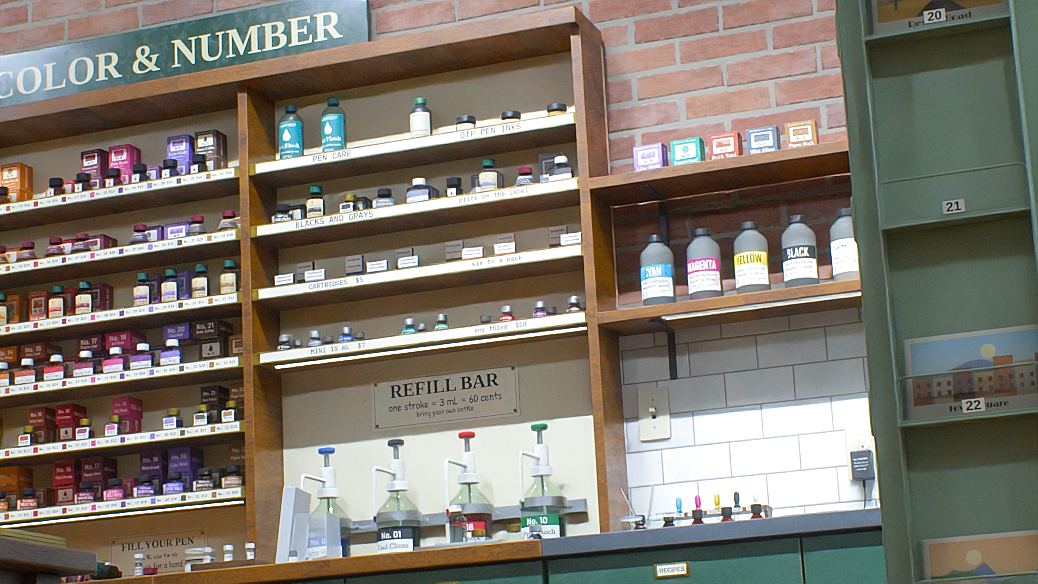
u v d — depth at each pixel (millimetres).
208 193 5164
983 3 2243
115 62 5366
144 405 5163
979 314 2196
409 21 5157
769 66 4816
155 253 5097
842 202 4696
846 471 4540
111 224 5297
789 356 4633
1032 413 2126
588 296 4662
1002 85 2235
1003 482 2154
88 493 5032
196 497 4901
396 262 4956
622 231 4860
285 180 5090
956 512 2164
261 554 4838
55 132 5351
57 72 5420
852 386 4572
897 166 2256
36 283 5322
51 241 5206
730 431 4646
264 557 4850
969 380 2173
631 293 4825
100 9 5478
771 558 3975
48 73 5429
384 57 4936
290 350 4892
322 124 5037
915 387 2190
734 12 4871
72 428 5154
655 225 4836
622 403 4739
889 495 2192
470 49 4913
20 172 5348
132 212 5282
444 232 4977
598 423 4597
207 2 5367
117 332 5136
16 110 5246
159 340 5184
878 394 2216
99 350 5147
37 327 5140
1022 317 2180
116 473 5145
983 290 2199
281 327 5076
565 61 4957
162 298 5074
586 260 4681
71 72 5406
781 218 4738
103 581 4435
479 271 4801
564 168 4789
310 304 5032
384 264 4911
